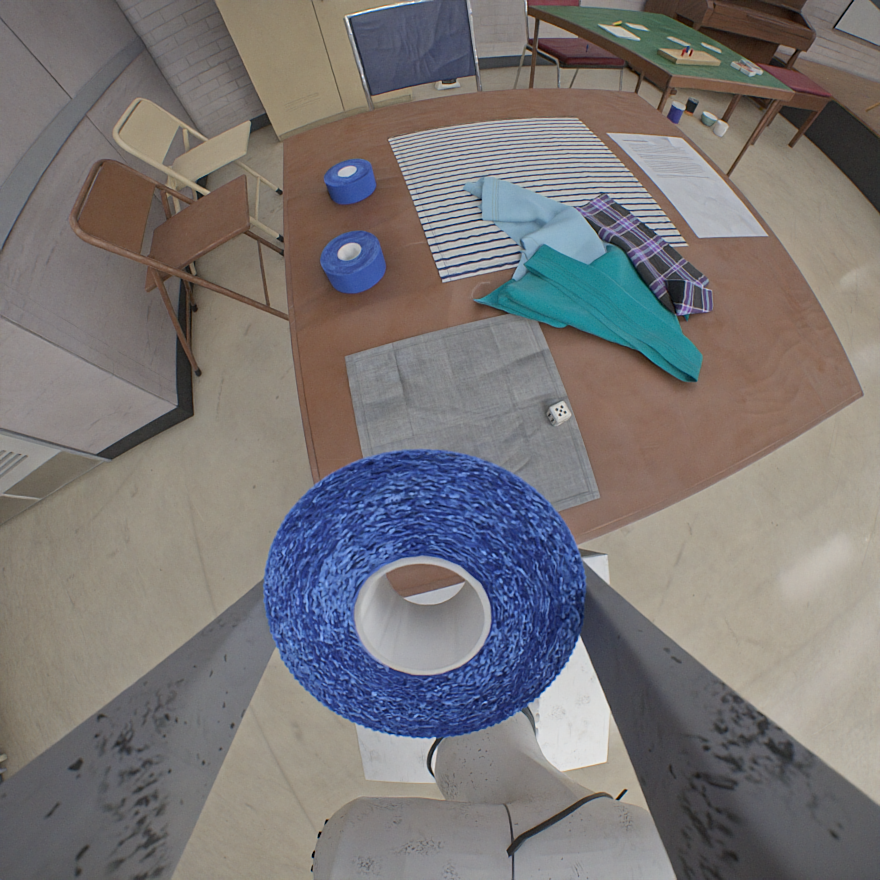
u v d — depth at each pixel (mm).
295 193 472
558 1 964
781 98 631
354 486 71
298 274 423
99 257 739
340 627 69
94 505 1137
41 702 887
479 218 421
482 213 411
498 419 355
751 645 825
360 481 71
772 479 964
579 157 453
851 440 948
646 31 700
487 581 70
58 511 1148
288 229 449
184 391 1156
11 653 959
